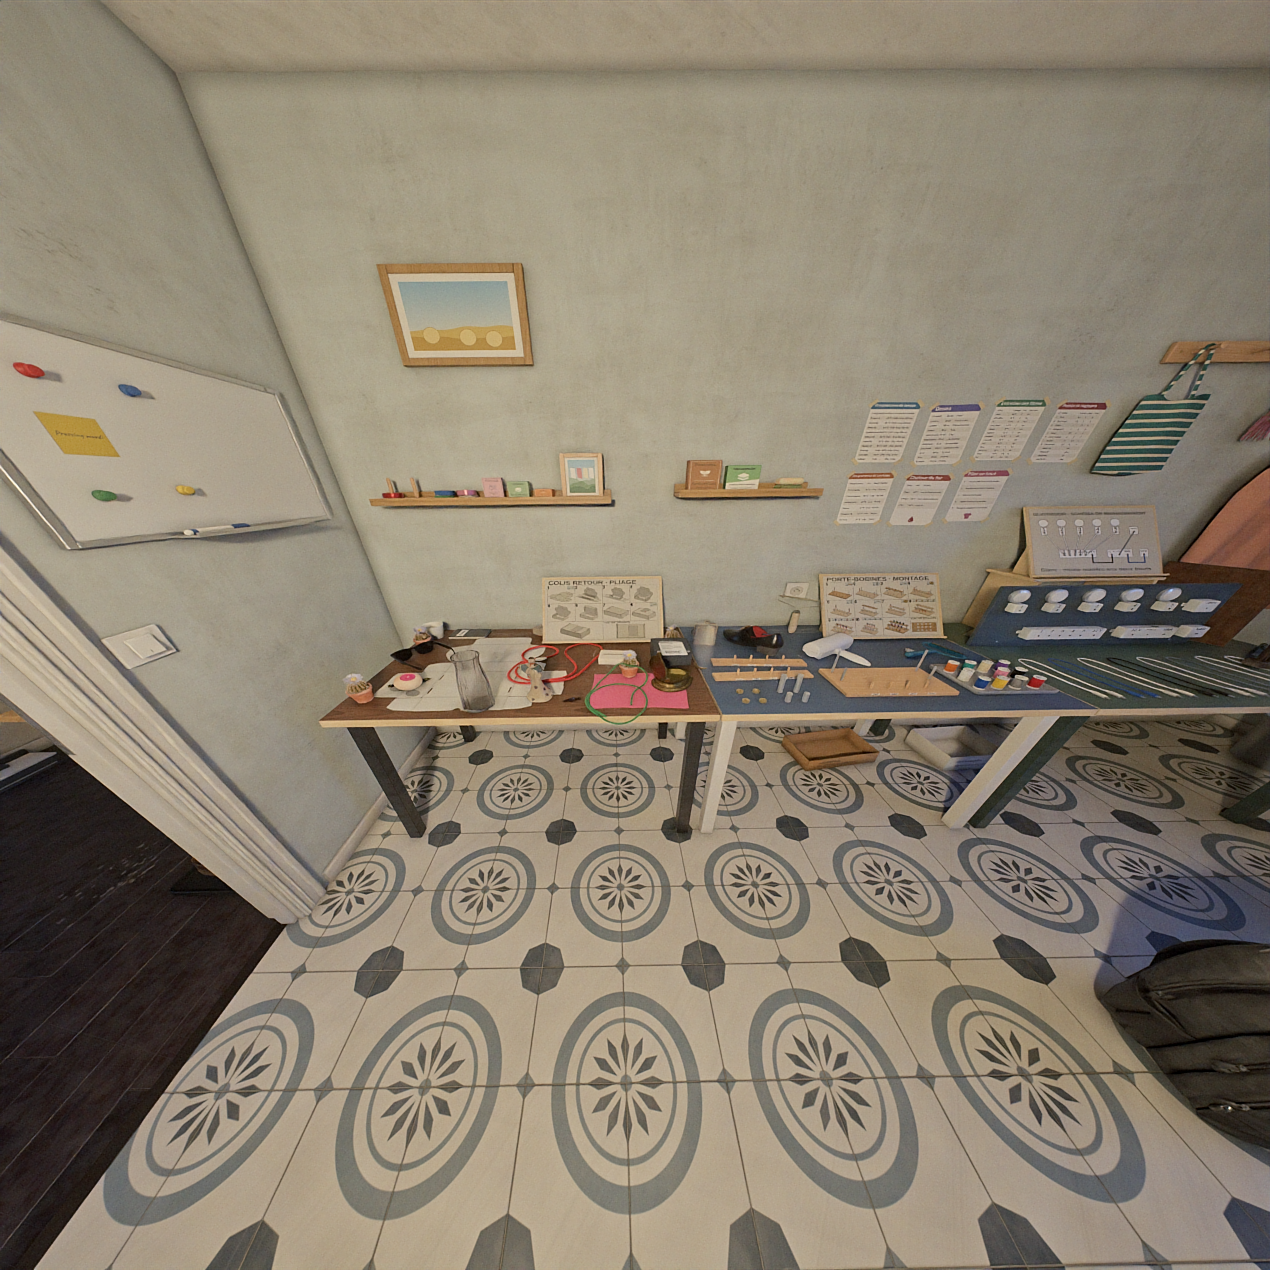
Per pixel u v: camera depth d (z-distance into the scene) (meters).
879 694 0.988
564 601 1.359
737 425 1.137
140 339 0.705
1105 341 1.037
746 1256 0.578
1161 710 0.934
